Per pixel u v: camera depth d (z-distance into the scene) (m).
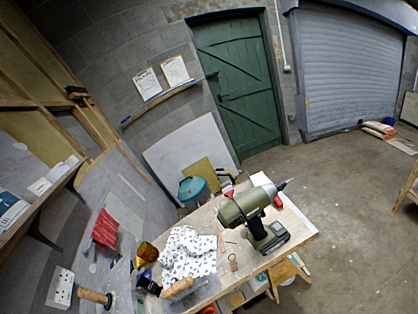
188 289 0.471
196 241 0.532
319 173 1.772
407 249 1.215
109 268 0.475
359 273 1.178
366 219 1.399
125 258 0.387
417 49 0.971
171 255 0.479
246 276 0.480
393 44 0.918
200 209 0.648
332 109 1.851
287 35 0.731
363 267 1.195
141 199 1.008
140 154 1.071
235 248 0.526
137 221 0.866
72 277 0.223
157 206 1.276
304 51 0.961
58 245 0.194
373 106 2.049
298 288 1.181
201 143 1.403
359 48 1.003
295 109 1.697
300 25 0.625
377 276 1.148
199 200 1.400
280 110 1.688
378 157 1.868
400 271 1.138
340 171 1.759
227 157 1.689
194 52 0.559
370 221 1.384
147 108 0.751
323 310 1.086
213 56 0.746
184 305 0.446
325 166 1.831
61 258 0.201
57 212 0.194
